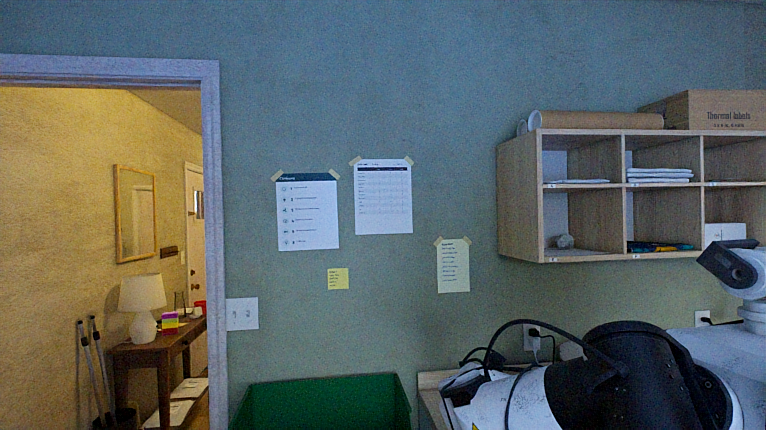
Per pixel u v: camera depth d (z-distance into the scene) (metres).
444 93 1.431
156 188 2.906
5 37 1.232
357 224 1.388
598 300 1.520
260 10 1.339
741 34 1.605
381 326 1.402
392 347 1.408
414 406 1.420
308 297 1.366
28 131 1.696
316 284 1.369
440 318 1.432
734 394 0.413
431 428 1.217
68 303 1.923
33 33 1.243
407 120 1.412
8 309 1.571
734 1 1.596
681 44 1.567
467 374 0.620
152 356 2.265
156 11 1.293
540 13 1.482
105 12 1.272
